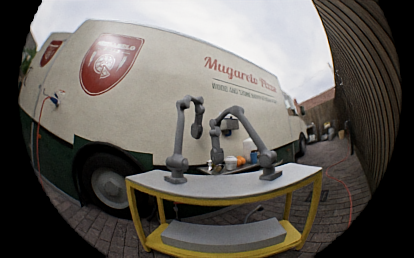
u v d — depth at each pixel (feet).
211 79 4.425
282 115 6.302
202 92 3.961
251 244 0.462
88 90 1.934
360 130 1.266
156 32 4.041
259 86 6.063
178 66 3.907
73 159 0.909
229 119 3.499
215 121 2.600
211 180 1.532
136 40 3.405
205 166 2.868
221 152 2.391
